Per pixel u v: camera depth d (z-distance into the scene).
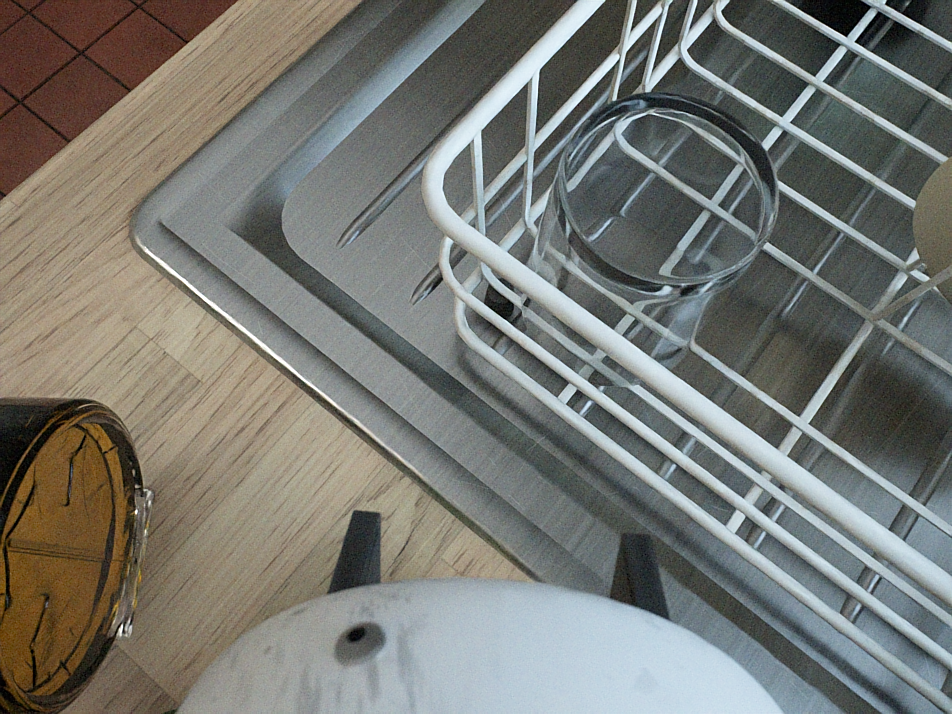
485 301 0.328
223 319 0.327
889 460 0.321
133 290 0.333
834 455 0.322
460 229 0.210
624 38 0.284
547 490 0.307
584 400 0.324
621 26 0.394
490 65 0.383
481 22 0.392
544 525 0.302
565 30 0.234
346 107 0.366
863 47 0.390
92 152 0.356
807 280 0.345
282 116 0.362
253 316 0.327
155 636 0.287
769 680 0.286
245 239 0.340
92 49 1.475
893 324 0.340
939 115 0.380
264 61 0.375
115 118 0.362
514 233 0.323
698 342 0.337
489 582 0.082
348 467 0.310
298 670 0.072
